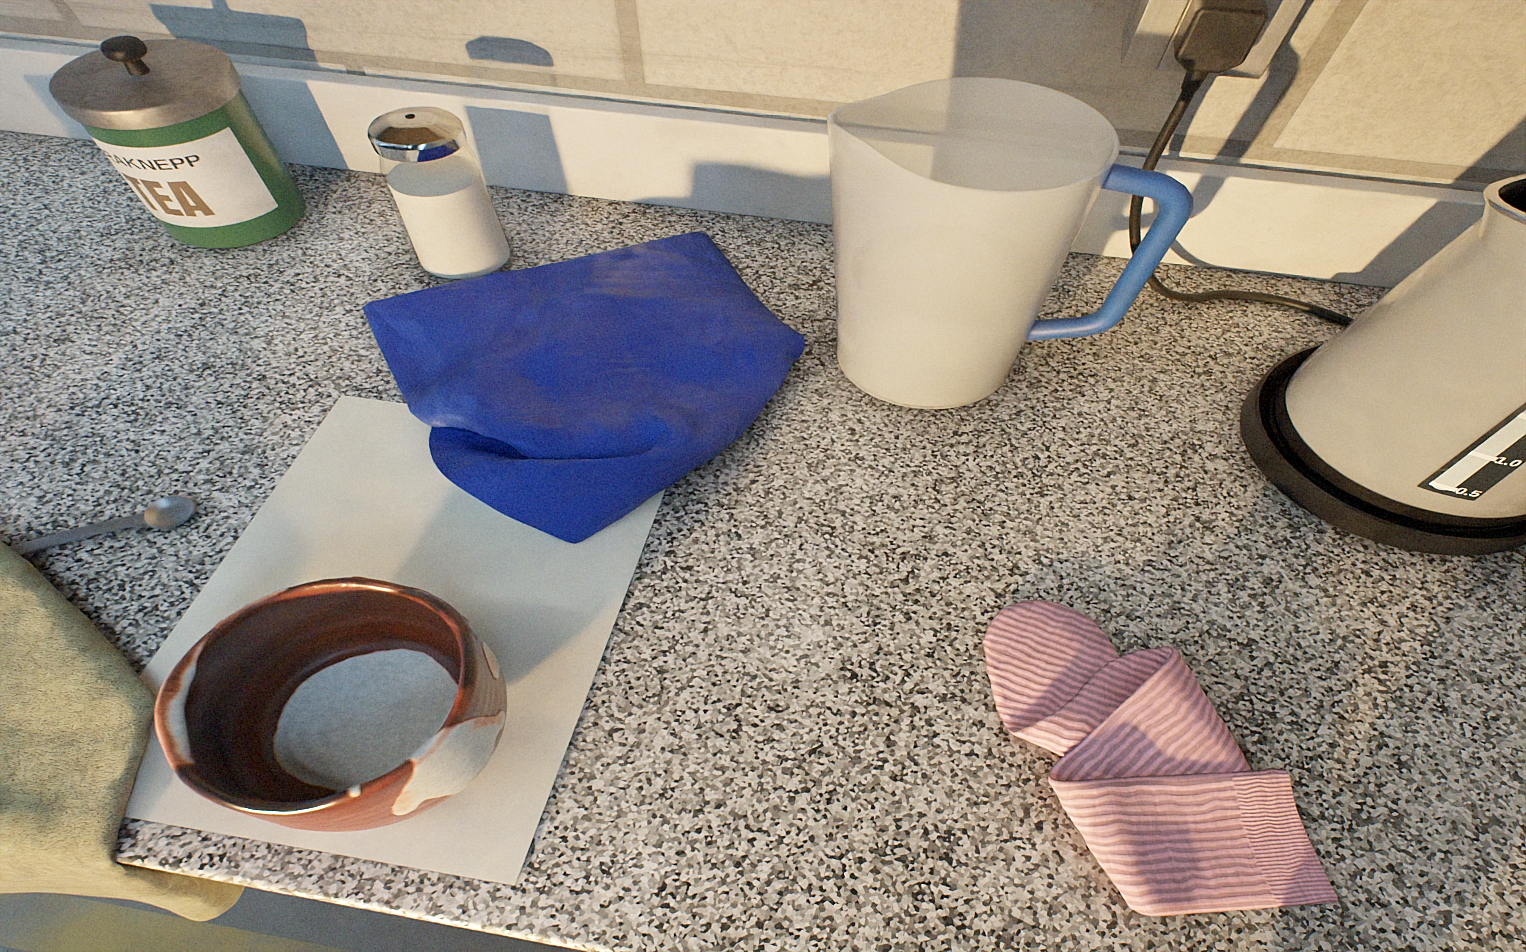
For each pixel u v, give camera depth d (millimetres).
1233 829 414
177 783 424
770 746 440
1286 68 545
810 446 558
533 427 512
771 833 415
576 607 485
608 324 587
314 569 497
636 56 614
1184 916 396
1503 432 440
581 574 498
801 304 639
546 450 506
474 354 584
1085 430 570
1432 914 398
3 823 407
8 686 442
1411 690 464
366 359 599
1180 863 403
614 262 652
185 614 479
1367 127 570
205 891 462
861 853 410
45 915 1154
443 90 649
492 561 502
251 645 413
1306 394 524
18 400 572
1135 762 426
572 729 443
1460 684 466
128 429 558
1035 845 413
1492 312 414
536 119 651
